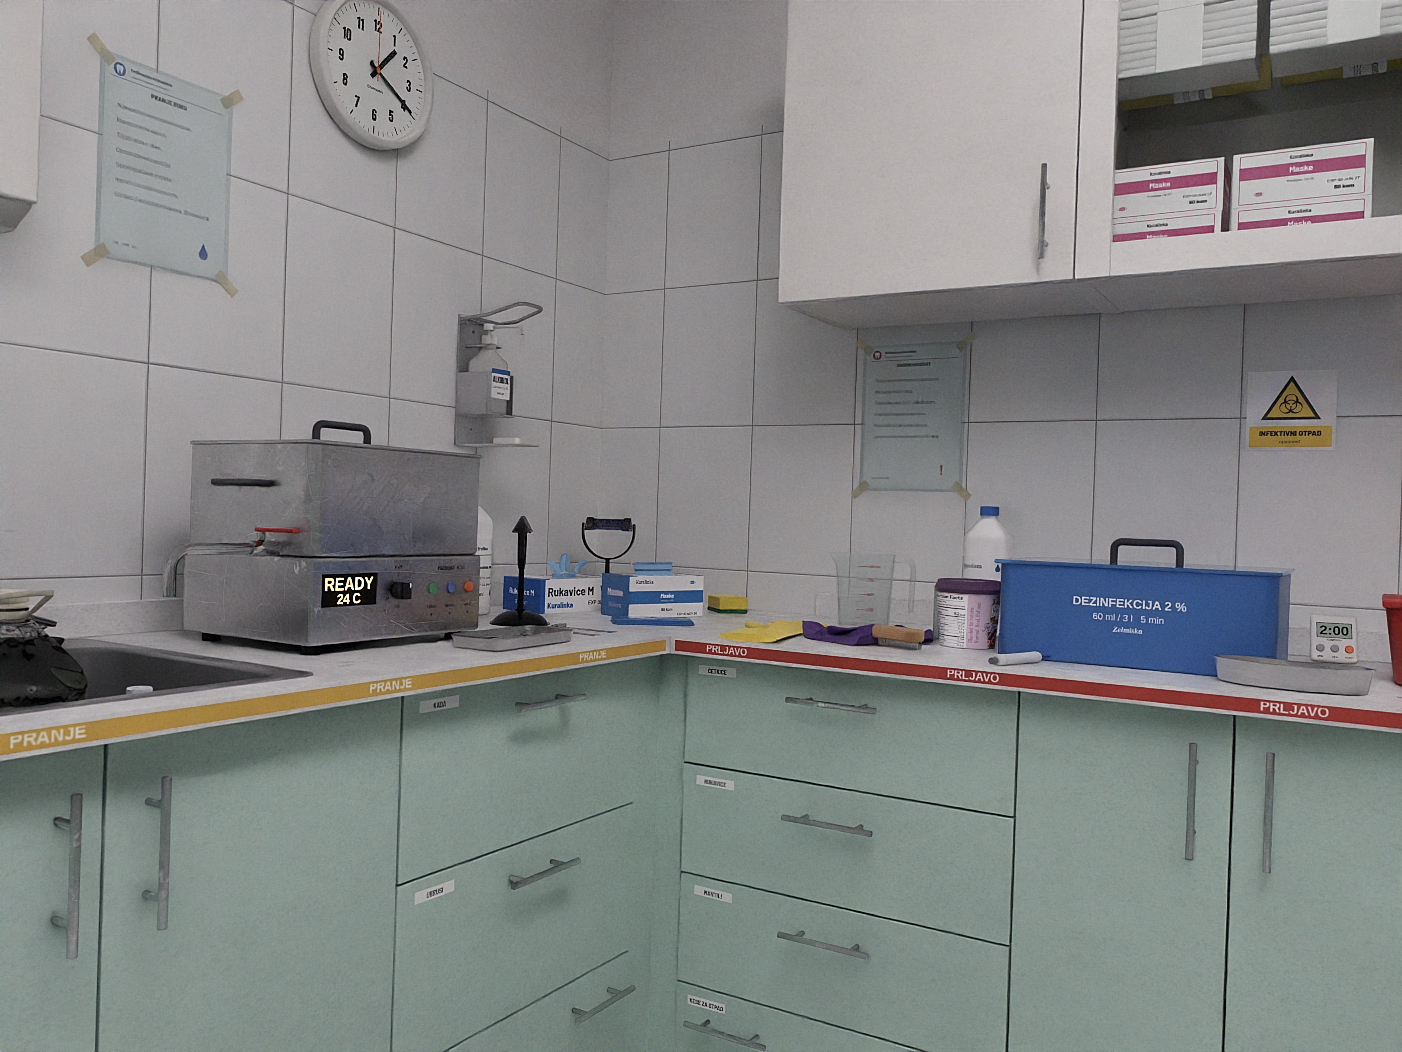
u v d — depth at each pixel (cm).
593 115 270.7
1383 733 142.2
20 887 105.3
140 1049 116.2
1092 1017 160.2
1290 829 147.5
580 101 266.2
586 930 182.3
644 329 269.8
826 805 182.1
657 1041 199.6
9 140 143.7
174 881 118.9
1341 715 141.1
